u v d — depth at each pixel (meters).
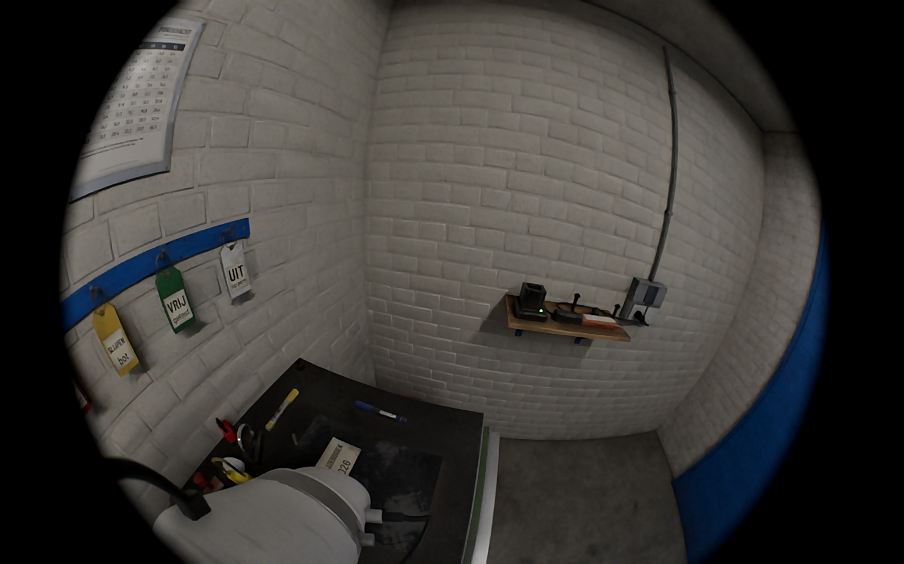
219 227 0.276
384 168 0.780
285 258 0.497
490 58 0.533
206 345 0.264
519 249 0.798
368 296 1.019
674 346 0.775
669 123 0.430
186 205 0.190
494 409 1.158
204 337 0.259
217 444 0.217
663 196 0.571
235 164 0.274
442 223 0.824
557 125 0.594
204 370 0.248
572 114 0.563
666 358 0.812
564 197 0.691
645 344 0.817
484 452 0.404
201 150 0.183
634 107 0.467
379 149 0.752
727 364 0.549
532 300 0.712
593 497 0.718
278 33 0.178
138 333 0.100
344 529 0.052
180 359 0.192
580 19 0.338
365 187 0.821
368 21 0.402
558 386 1.008
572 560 0.345
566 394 1.025
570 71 0.485
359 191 0.795
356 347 0.984
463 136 0.682
